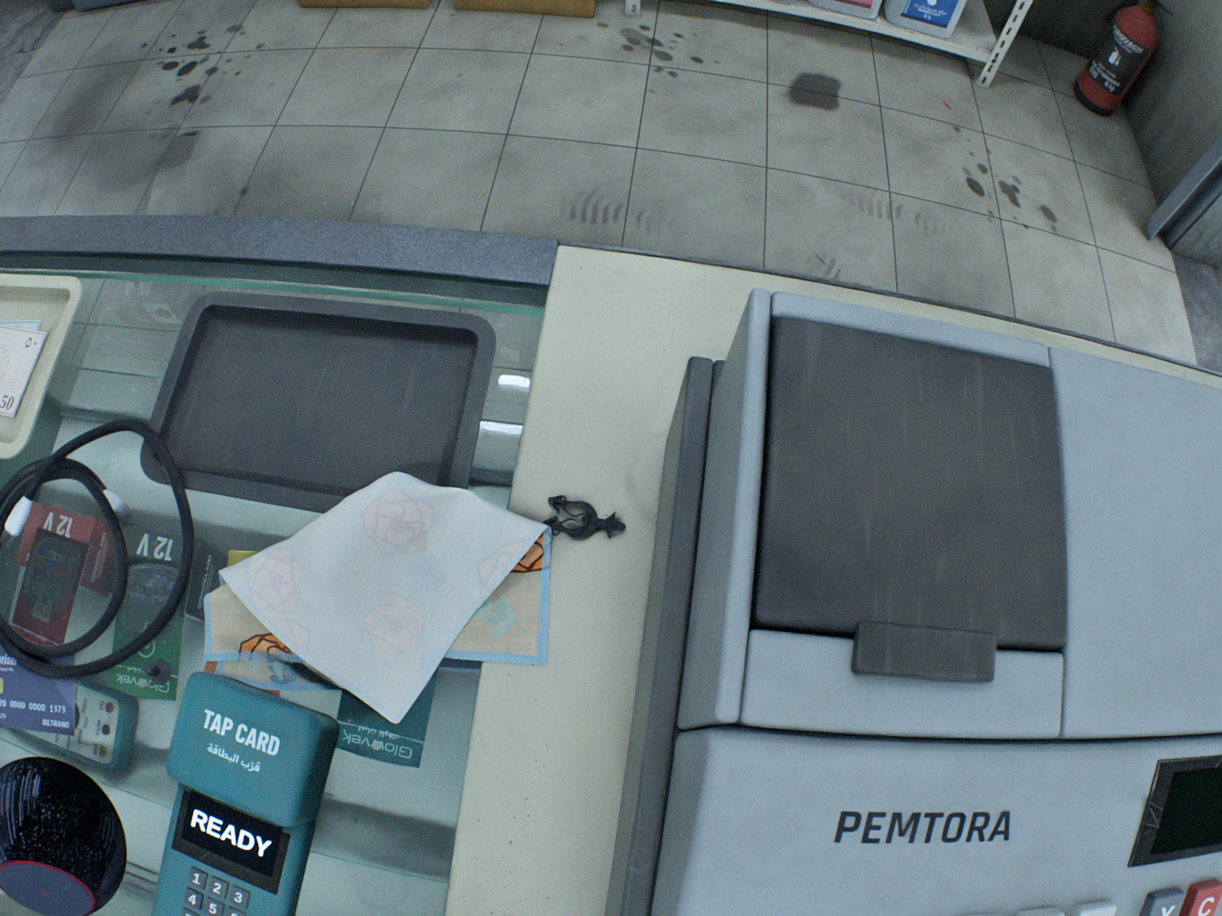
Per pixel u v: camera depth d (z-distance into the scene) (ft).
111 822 1.158
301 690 1.382
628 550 1.498
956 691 0.762
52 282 1.614
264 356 1.608
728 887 0.739
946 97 6.175
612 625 1.448
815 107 6.007
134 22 6.446
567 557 1.490
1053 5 6.163
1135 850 0.726
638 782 1.025
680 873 0.773
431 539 1.437
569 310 1.672
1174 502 0.843
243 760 1.181
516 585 1.465
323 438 1.547
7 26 6.647
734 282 1.710
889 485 0.826
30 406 1.497
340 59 6.100
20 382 1.568
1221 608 0.794
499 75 6.018
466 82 5.984
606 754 1.366
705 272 1.716
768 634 0.783
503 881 1.277
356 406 1.573
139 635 1.379
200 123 5.849
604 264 1.715
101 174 5.671
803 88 6.080
